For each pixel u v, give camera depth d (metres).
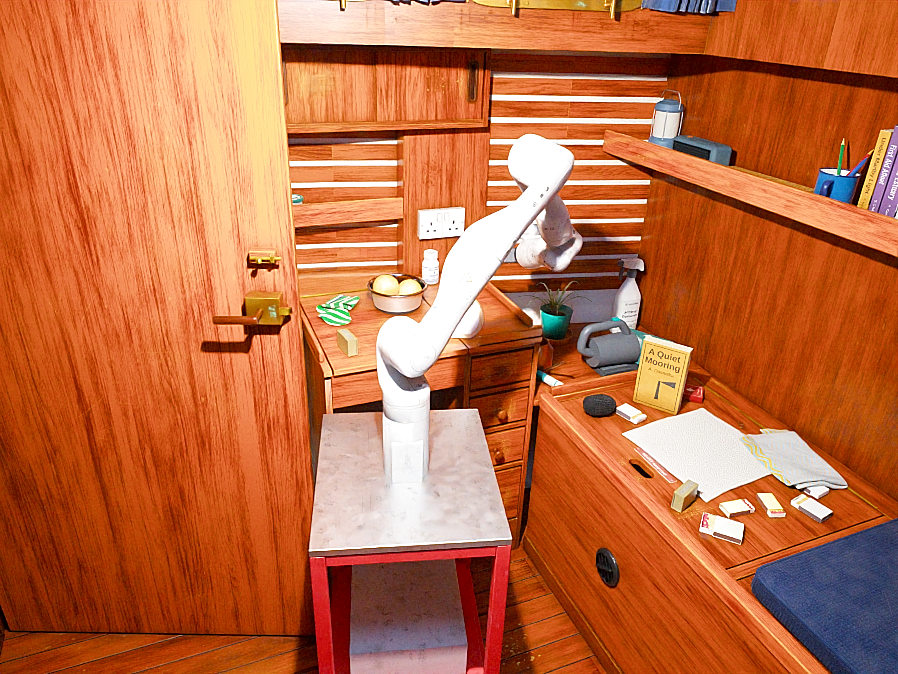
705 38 1.492
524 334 1.746
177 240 1.296
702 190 1.987
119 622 1.766
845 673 1.107
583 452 1.691
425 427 1.298
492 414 1.838
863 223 1.333
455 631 1.456
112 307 1.358
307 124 1.708
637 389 1.875
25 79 1.162
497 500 1.295
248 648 1.766
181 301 1.354
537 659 1.769
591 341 2.010
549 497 1.916
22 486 1.560
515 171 1.245
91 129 1.201
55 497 1.576
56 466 1.535
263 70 1.160
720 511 1.494
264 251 1.286
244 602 1.738
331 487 1.311
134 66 1.155
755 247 1.833
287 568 1.686
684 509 1.494
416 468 1.318
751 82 1.766
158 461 1.532
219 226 1.284
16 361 1.411
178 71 1.159
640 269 2.200
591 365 2.029
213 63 1.154
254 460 1.534
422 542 1.188
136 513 1.600
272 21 1.125
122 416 1.476
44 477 1.549
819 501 1.537
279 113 1.192
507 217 1.202
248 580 1.703
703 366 2.091
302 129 1.708
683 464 1.638
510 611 1.904
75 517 1.604
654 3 1.394
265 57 1.150
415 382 1.275
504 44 1.423
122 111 1.188
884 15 1.126
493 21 1.398
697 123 1.967
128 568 1.680
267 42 1.140
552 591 1.968
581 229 2.227
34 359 1.410
